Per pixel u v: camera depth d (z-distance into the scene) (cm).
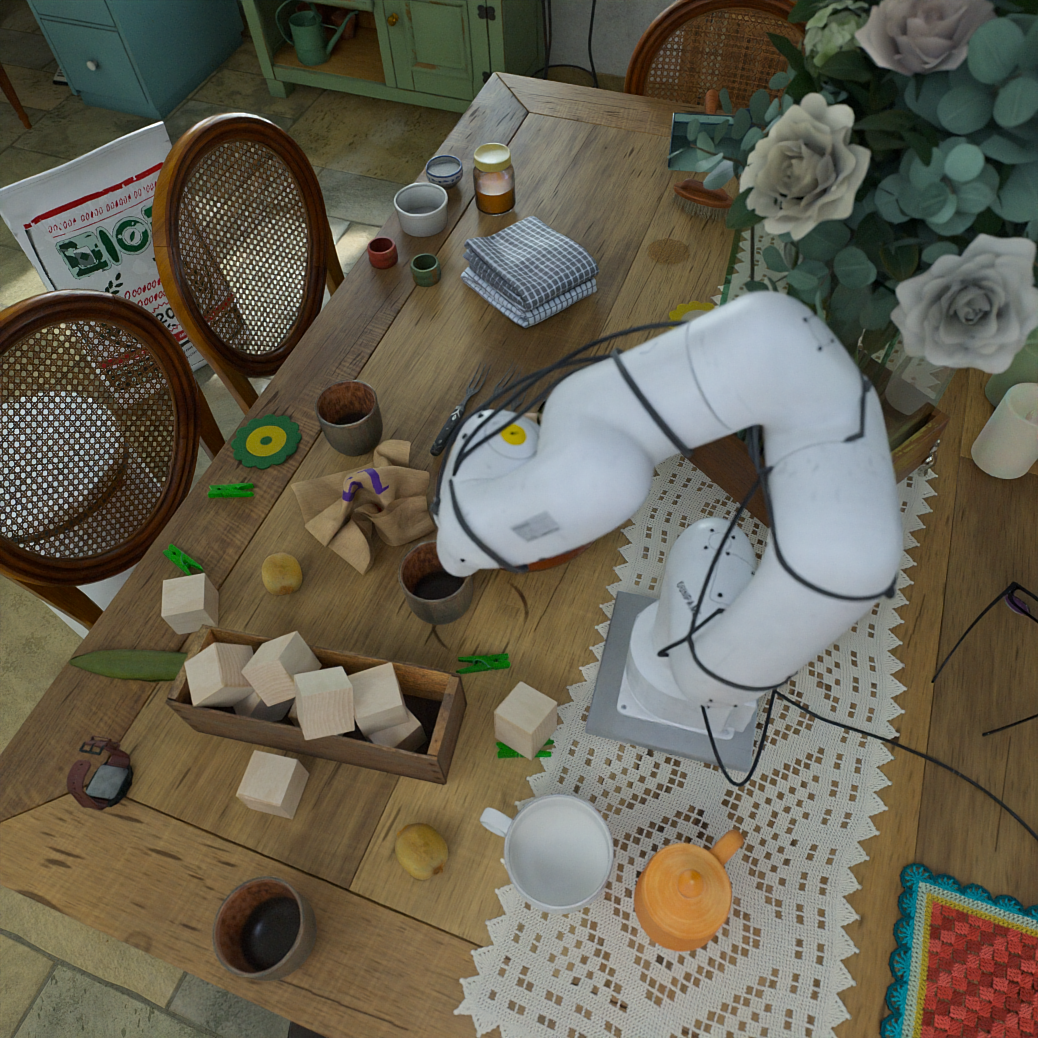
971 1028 76.6
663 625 81.6
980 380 120.7
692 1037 77.3
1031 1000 77.7
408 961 81.5
